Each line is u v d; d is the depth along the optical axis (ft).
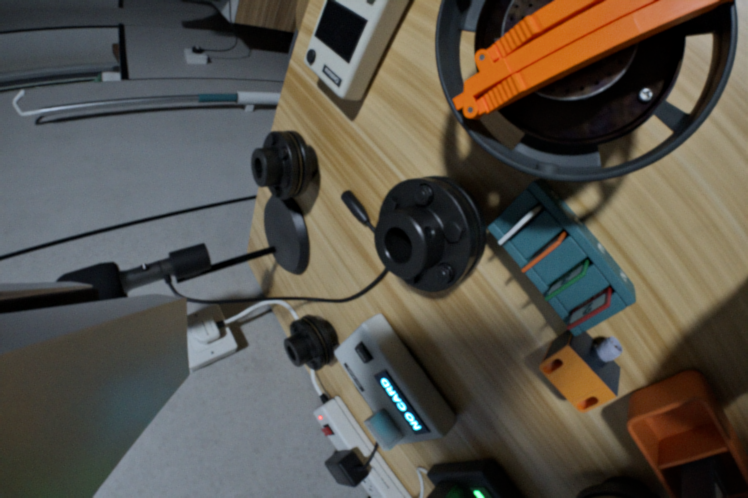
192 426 1.107
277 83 3.595
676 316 0.342
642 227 0.364
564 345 0.437
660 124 0.309
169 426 1.055
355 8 0.551
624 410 0.424
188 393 1.190
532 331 0.549
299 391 1.459
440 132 0.593
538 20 0.228
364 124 0.744
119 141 1.857
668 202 0.327
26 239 1.115
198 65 3.073
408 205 0.539
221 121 2.575
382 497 1.060
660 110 0.226
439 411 0.737
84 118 1.798
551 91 0.273
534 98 0.326
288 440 1.271
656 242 0.351
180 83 2.678
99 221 1.440
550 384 0.539
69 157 1.545
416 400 0.736
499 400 0.647
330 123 0.841
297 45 0.861
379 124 0.707
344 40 0.597
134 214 1.596
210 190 2.016
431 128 0.605
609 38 0.189
